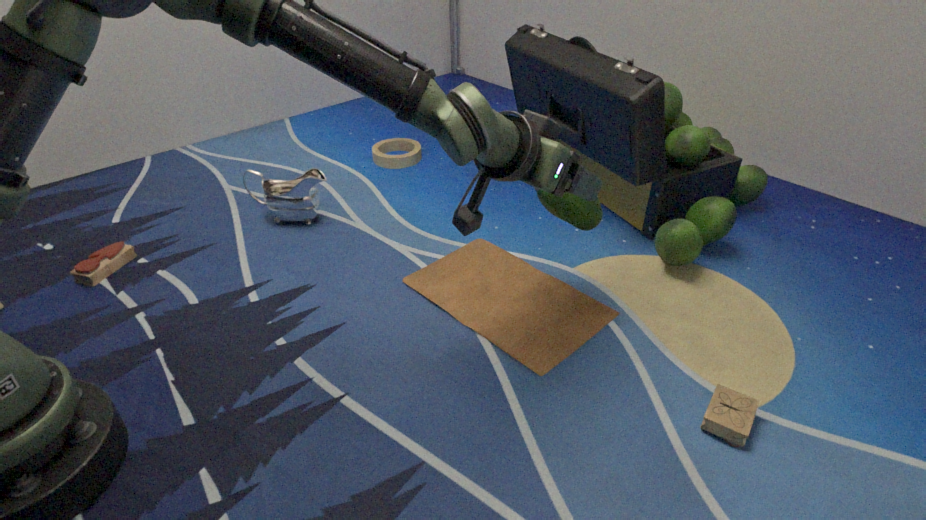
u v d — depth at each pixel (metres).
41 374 0.520
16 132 0.432
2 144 0.429
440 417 0.630
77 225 0.975
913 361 0.693
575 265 0.865
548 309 0.775
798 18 0.962
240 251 0.905
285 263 0.876
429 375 0.682
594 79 0.816
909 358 0.698
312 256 0.891
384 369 0.691
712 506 0.541
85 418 0.575
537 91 0.979
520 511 0.538
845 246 0.900
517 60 0.990
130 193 1.069
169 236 0.943
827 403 0.641
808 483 0.559
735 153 1.137
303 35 0.456
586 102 0.854
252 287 0.827
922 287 0.812
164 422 0.628
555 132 0.606
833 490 0.553
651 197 0.888
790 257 0.877
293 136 1.285
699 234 0.792
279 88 1.335
